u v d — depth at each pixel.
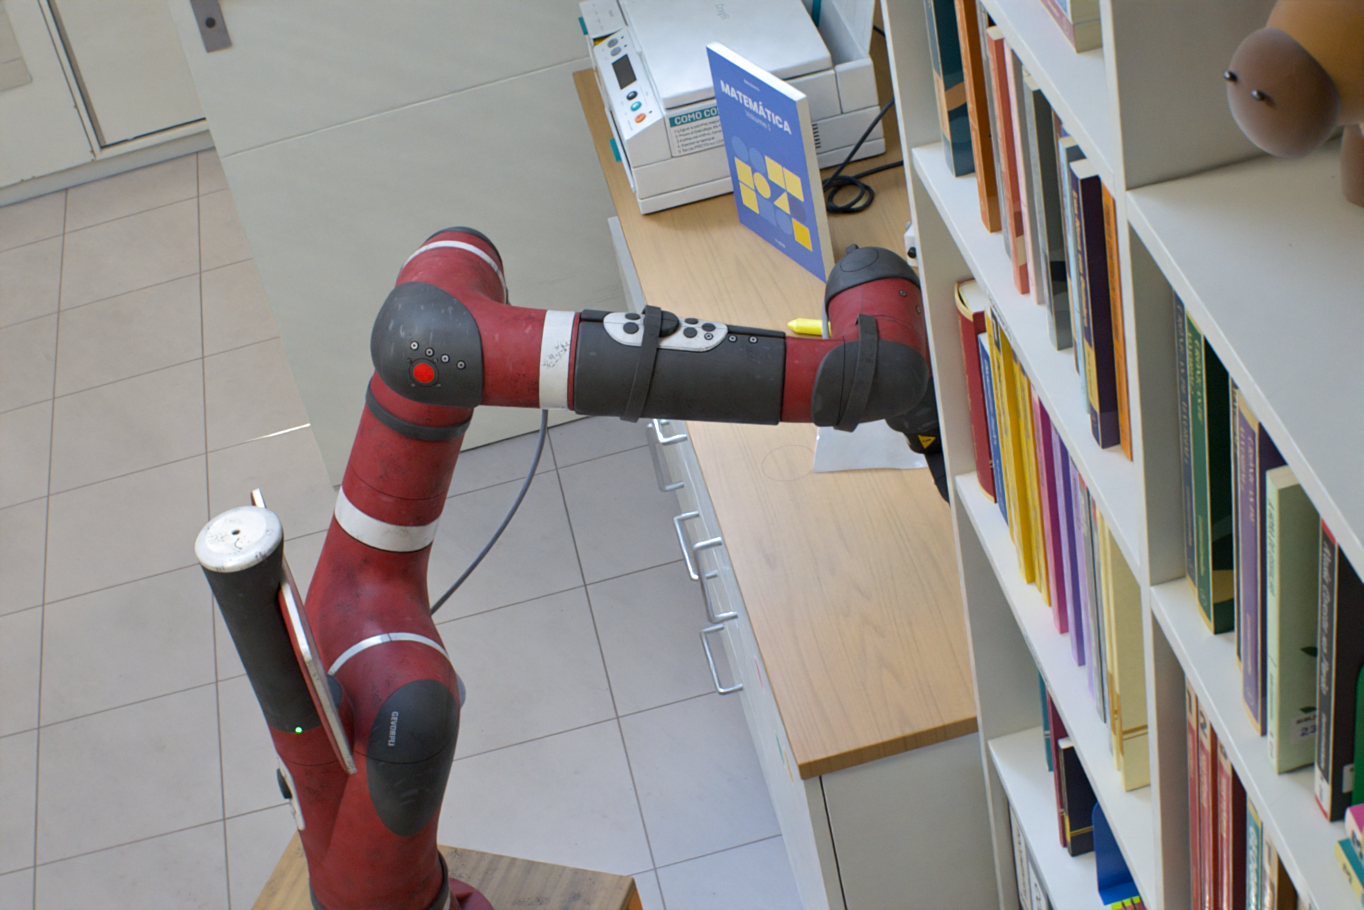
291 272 3.732
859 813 2.346
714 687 3.464
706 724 3.406
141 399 4.345
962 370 1.935
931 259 1.860
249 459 4.130
